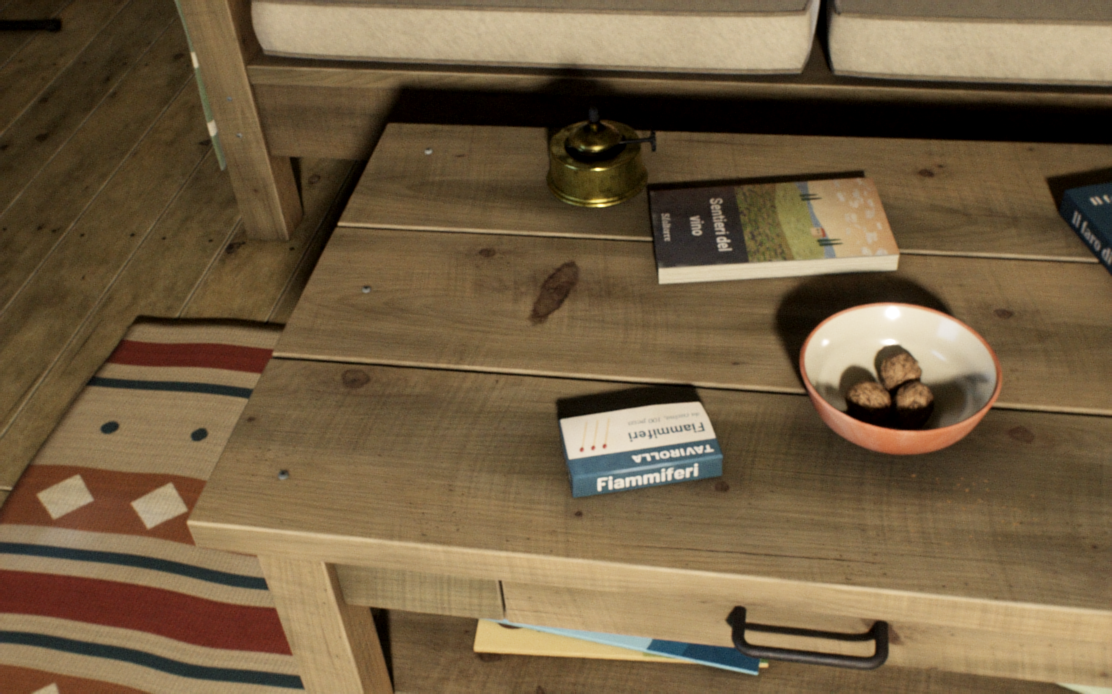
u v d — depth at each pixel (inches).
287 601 38.70
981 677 44.30
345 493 35.46
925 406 34.64
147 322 69.93
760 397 36.99
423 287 42.27
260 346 67.54
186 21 66.10
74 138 86.69
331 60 67.21
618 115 64.92
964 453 34.69
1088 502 33.04
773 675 45.05
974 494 33.56
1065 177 43.98
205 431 63.15
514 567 33.68
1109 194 41.34
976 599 31.06
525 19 62.21
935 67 59.35
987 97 59.73
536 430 36.73
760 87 61.89
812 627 35.24
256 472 36.37
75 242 77.13
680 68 62.28
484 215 45.13
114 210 79.47
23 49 97.64
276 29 65.91
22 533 58.69
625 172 44.53
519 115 66.19
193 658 52.78
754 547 32.82
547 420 37.00
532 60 63.78
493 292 41.75
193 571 56.35
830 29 60.39
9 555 57.73
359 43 65.21
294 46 66.42
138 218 78.56
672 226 42.58
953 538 32.51
